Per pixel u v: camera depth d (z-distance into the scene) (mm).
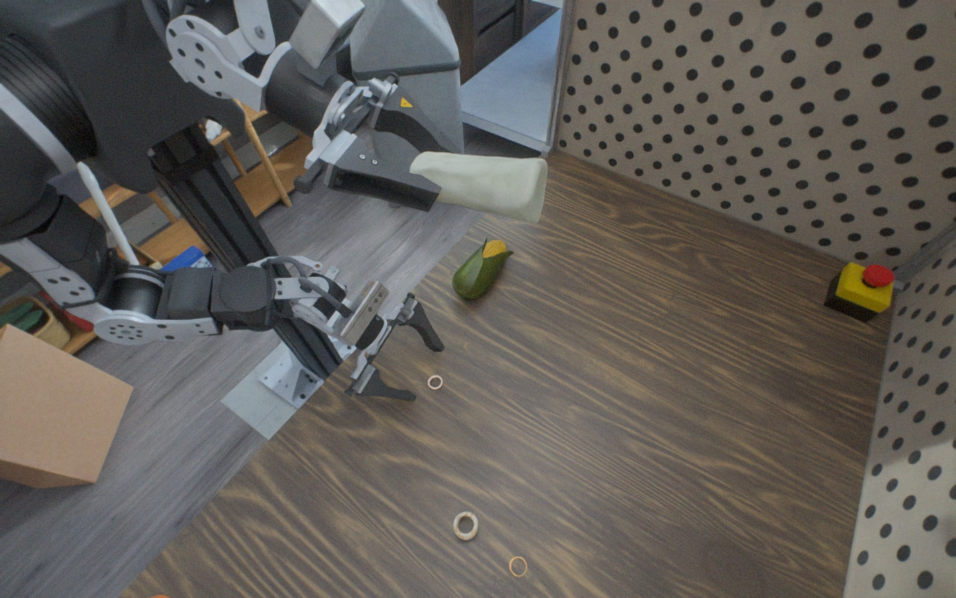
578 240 851
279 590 528
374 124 388
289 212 1988
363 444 628
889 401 630
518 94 2102
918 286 715
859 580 508
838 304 739
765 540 553
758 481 594
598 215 890
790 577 530
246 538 561
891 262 769
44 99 354
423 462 613
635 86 809
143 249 1786
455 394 670
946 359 564
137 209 1841
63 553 1215
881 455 585
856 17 580
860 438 626
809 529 560
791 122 707
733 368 691
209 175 513
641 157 903
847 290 713
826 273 798
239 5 309
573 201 915
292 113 338
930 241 711
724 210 881
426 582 531
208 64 316
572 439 629
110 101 383
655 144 866
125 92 389
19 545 1228
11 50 348
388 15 1354
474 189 358
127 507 1282
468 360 704
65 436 1249
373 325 603
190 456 1364
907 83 597
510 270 810
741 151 782
